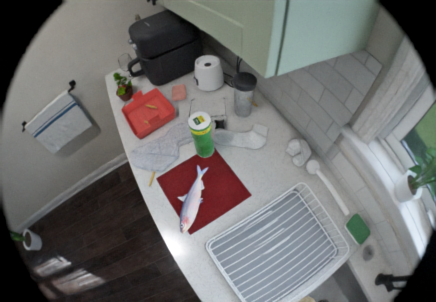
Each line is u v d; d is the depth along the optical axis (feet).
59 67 2.504
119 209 5.169
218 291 1.753
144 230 4.907
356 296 1.793
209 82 2.751
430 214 1.070
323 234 1.896
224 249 1.958
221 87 2.973
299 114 2.371
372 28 0.882
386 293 1.433
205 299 1.712
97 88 3.485
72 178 4.928
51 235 4.667
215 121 2.530
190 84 3.034
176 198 2.228
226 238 2.011
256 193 2.227
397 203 1.310
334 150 2.079
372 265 1.687
